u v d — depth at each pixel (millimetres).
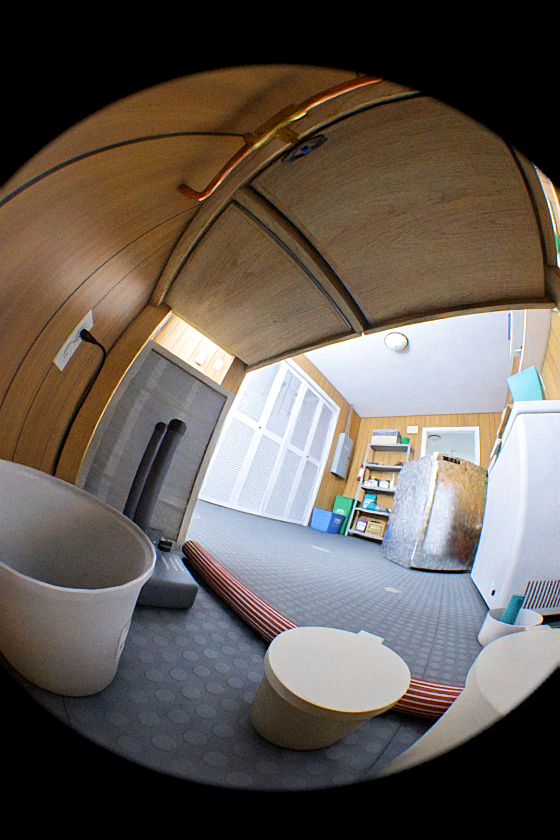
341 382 3392
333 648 147
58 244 63
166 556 373
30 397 165
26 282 57
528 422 418
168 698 70
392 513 1770
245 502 2329
